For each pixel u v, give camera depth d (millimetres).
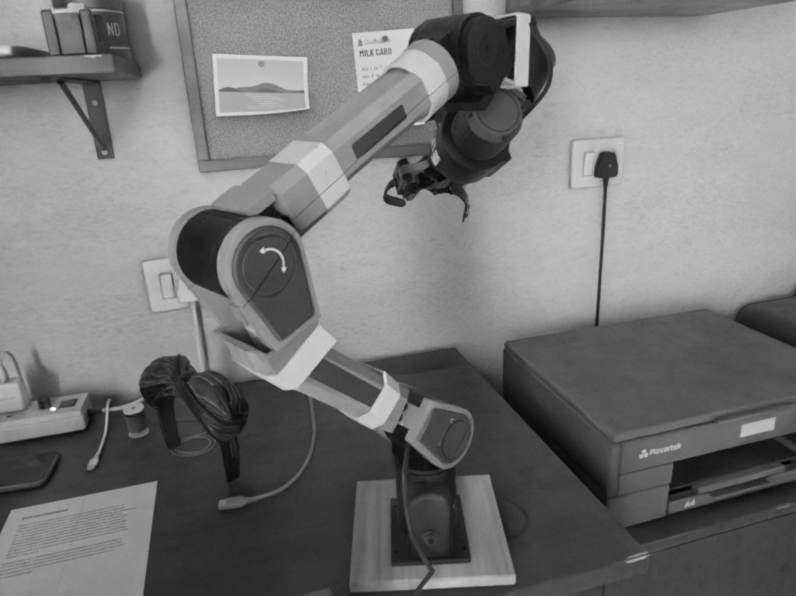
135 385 1016
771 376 889
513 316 1182
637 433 772
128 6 843
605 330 1080
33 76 631
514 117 569
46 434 874
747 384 870
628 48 1071
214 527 679
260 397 965
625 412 814
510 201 1102
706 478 842
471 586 582
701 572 855
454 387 967
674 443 797
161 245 957
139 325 986
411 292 1104
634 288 1242
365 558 606
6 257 900
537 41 561
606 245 1190
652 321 1109
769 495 878
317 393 472
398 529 636
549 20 1016
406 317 1117
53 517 706
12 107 842
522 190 1101
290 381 440
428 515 580
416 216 1060
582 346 1020
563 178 1117
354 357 1114
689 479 841
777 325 1176
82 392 995
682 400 836
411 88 469
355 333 1099
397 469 612
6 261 902
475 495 691
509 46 551
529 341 1050
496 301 1160
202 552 642
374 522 656
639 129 1129
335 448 818
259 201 394
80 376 986
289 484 739
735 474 849
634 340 1034
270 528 673
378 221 1044
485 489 700
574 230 1158
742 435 829
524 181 1097
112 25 769
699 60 1118
